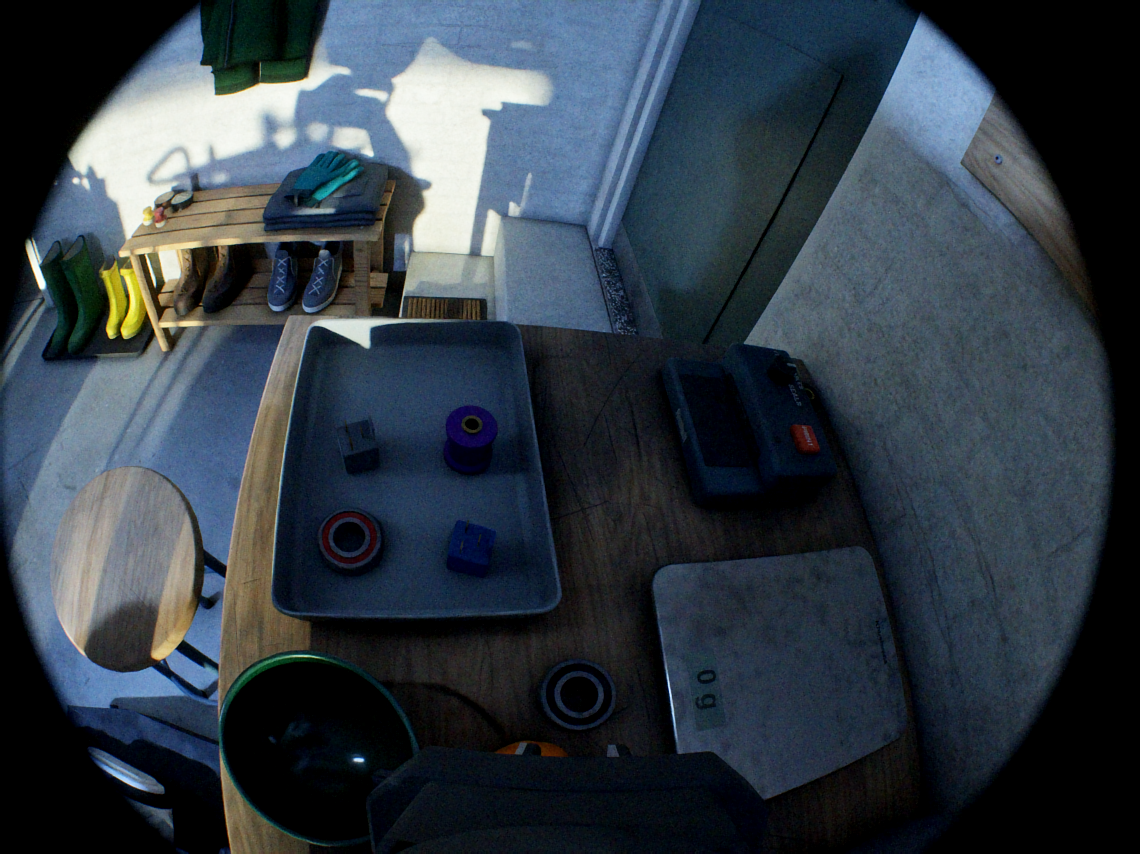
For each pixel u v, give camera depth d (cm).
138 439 117.8
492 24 100.3
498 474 40.7
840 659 35.0
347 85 108.4
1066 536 22.7
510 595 35.3
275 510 34.9
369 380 43.1
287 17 80.5
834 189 57.7
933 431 39.8
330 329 42.7
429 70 109.9
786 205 69.3
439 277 156.9
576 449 44.2
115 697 75.9
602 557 39.0
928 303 39.7
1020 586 27.0
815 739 30.6
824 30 50.0
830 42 49.8
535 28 102.6
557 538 39.1
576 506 41.0
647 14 99.5
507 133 130.9
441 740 28.6
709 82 87.2
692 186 99.2
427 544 36.1
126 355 130.5
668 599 35.6
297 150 122.2
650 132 119.7
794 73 60.0
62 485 100.0
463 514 38.1
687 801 10.4
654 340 54.5
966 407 35.5
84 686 72.6
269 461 37.0
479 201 150.0
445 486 39.1
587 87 119.9
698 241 97.9
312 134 119.0
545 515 36.1
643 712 32.4
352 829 20.3
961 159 29.8
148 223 106.9
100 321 135.7
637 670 34.2
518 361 44.7
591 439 45.1
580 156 139.7
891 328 45.4
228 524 113.7
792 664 34.1
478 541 33.3
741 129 78.4
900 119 37.8
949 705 31.5
